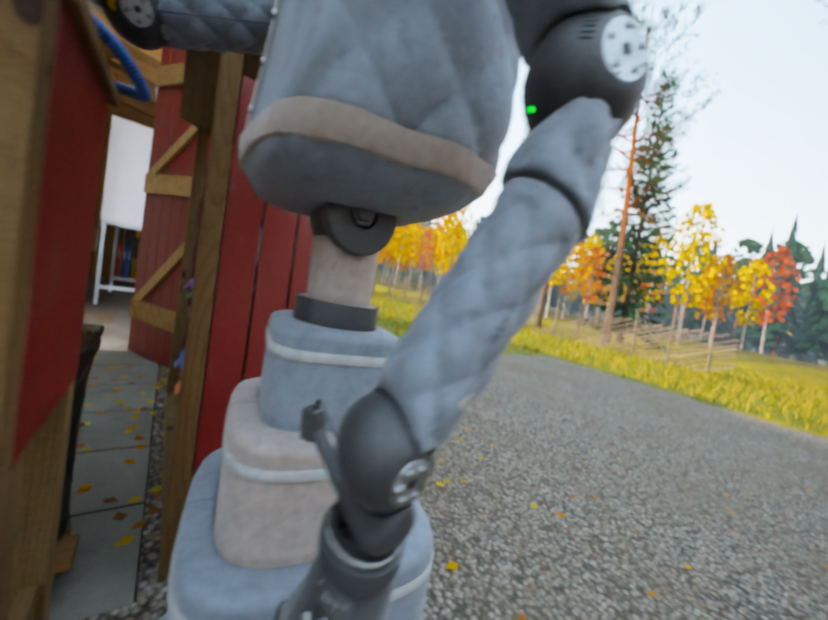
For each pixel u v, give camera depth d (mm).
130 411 1614
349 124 304
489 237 233
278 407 403
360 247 441
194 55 1099
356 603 232
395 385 220
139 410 1632
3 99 292
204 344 835
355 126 306
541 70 249
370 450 201
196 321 819
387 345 452
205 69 1152
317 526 387
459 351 211
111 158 3574
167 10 522
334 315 443
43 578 557
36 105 308
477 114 358
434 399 210
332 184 359
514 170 251
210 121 1563
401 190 377
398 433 207
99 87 515
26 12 294
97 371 1988
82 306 574
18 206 305
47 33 313
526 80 268
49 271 393
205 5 549
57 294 433
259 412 434
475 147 372
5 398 316
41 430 534
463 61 337
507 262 222
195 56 1102
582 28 230
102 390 1767
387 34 299
